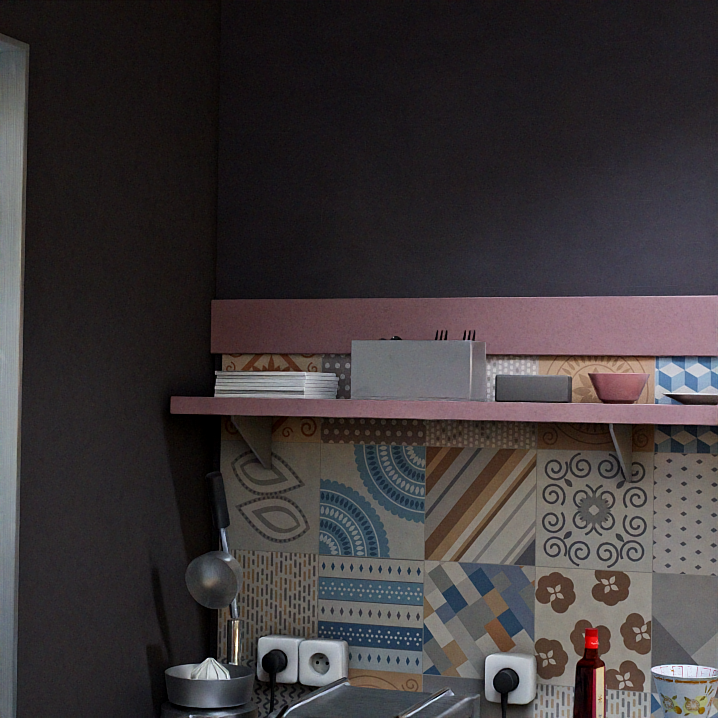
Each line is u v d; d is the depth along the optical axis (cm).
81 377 240.3
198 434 278.2
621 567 254.9
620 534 255.1
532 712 259.8
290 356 277.6
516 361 262.3
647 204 255.8
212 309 282.6
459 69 268.4
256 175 282.0
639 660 253.5
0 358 224.3
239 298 282.7
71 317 237.4
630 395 242.1
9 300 224.0
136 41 255.7
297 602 275.9
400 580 268.9
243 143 283.2
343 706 240.4
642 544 253.8
